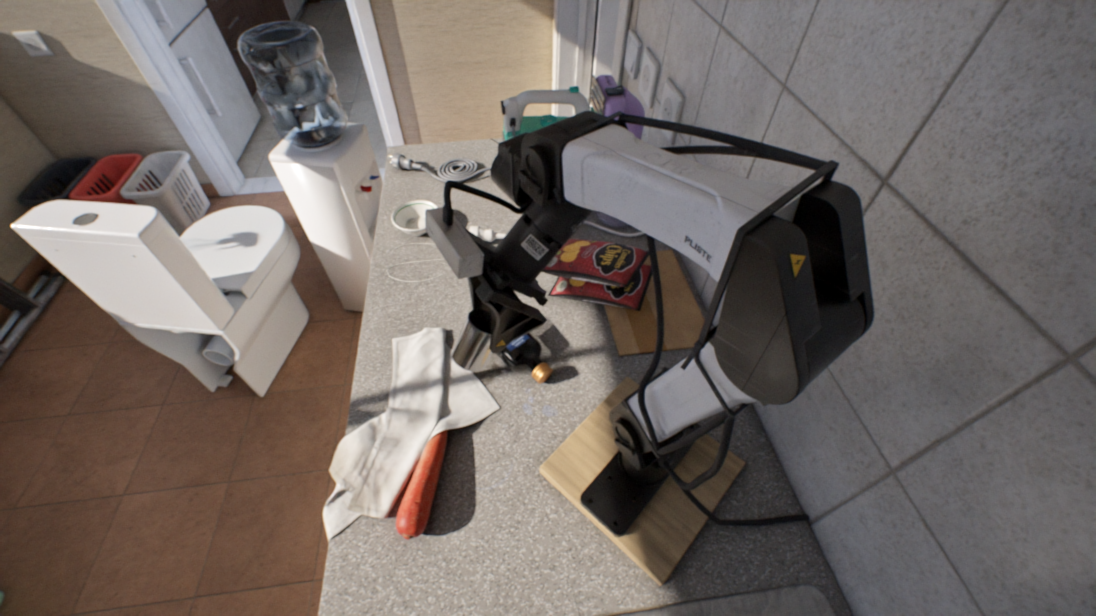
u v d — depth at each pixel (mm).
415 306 848
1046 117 306
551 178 422
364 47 2095
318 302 2051
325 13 4432
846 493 529
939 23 370
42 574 1367
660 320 456
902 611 466
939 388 402
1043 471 329
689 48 804
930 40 379
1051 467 324
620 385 717
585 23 1962
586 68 2116
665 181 330
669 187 326
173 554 1399
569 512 613
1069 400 309
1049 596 333
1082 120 288
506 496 627
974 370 370
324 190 1511
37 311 2002
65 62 1995
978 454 374
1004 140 332
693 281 886
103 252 1188
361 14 1987
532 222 493
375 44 2081
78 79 2050
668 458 566
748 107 645
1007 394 348
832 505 555
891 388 452
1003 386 350
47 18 1871
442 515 612
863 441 496
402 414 677
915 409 428
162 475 1555
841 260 292
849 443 517
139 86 2102
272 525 1450
